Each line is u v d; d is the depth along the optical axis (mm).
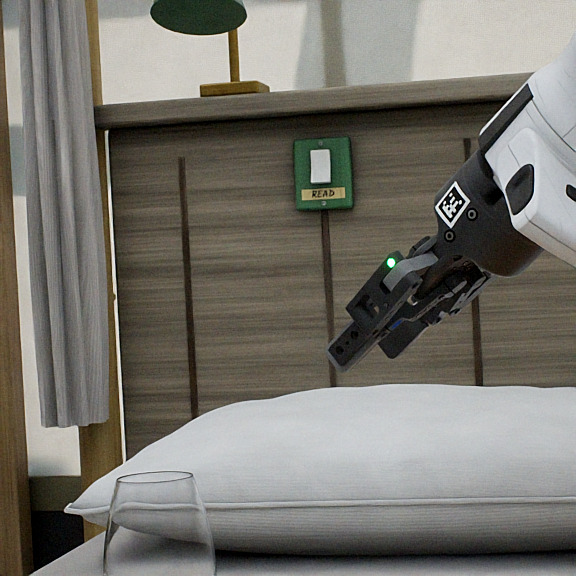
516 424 1381
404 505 1365
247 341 1845
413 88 1756
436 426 1403
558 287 1771
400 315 1013
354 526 1381
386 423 1425
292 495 1387
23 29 1765
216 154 1846
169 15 1688
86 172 1775
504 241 971
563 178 926
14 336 1974
